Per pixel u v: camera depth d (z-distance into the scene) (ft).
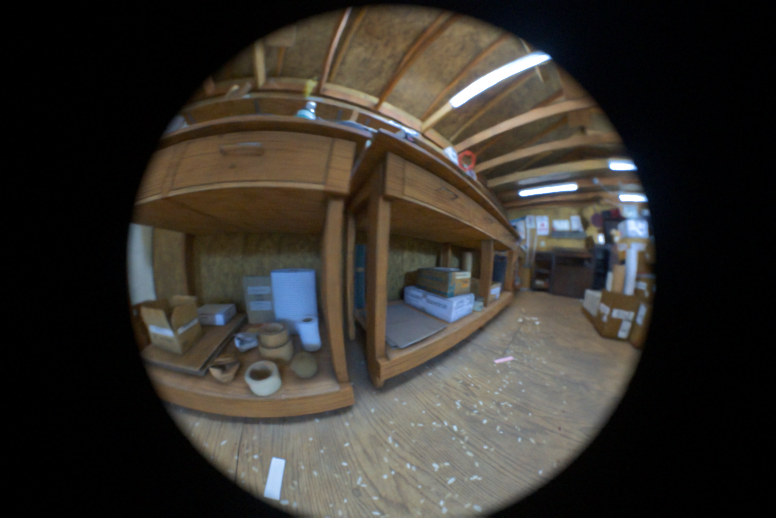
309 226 1.826
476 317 2.370
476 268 6.316
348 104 2.363
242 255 1.847
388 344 1.585
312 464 0.331
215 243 1.442
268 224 1.454
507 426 0.582
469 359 1.950
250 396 0.518
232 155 0.374
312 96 1.756
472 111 3.087
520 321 3.040
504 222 2.732
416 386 1.493
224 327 1.085
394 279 3.777
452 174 1.388
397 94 2.703
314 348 1.453
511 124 2.139
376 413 1.056
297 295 1.745
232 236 1.671
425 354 1.626
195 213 0.472
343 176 0.841
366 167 1.383
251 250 1.950
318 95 1.805
